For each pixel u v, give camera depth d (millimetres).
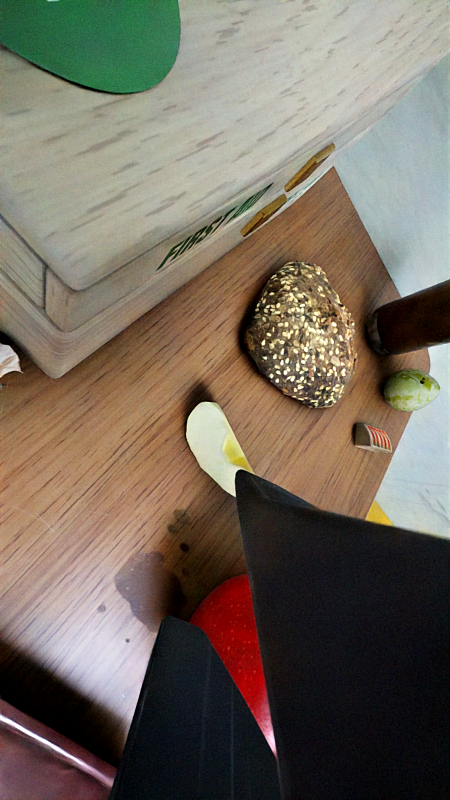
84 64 59
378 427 308
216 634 141
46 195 54
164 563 179
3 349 128
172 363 192
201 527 194
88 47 59
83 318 81
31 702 142
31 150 53
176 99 69
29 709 142
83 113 58
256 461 221
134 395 178
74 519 156
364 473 289
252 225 152
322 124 99
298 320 206
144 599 171
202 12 75
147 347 184
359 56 112
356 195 336
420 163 290
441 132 270
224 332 215
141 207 63
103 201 59
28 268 65
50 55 56
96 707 156
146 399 181
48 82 56
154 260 81
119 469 170
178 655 75
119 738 160
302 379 217
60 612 150
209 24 76
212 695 70
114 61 62
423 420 510
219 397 209
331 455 266
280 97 88
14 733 123
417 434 542
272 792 60
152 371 185
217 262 217
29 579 144
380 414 312
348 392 286
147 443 180
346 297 296
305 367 212
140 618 169
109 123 61
